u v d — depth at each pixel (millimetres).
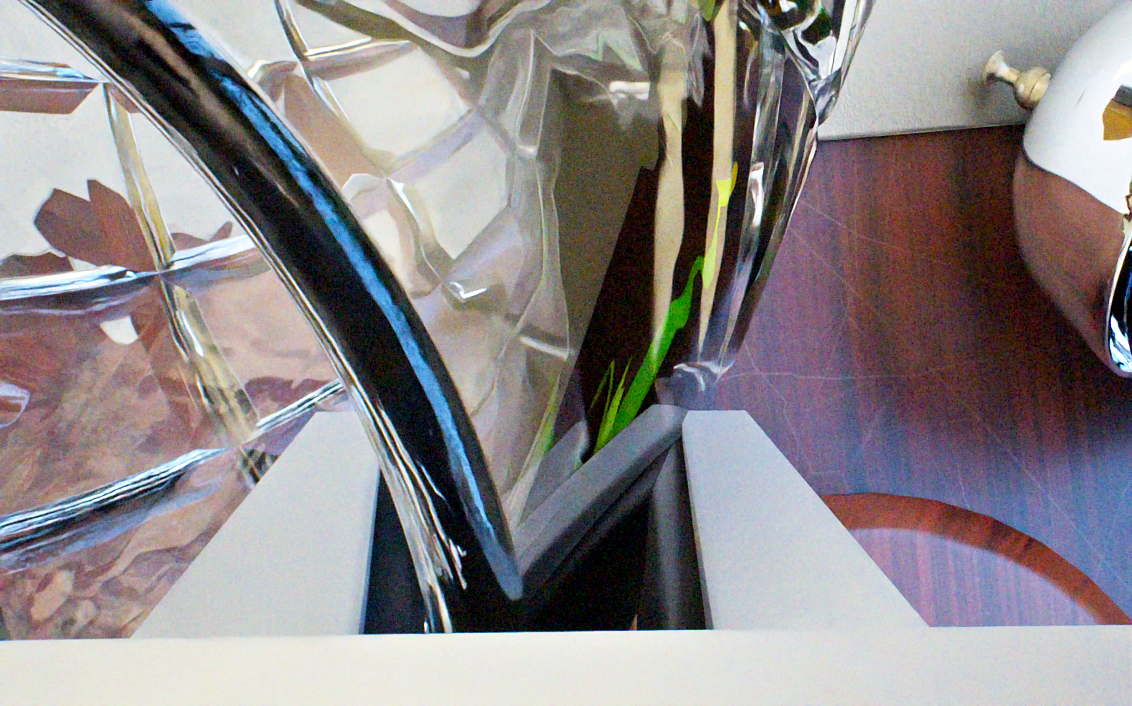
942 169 507
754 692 82
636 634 85
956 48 505
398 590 135
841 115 496
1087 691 83
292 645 83
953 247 507
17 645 83
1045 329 513
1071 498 513
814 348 496
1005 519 508
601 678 83
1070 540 513
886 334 501
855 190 500
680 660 84
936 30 503
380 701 81
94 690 81
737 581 134
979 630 86
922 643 85
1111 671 84
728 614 130
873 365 500
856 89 497
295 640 84
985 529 468
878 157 502
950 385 506
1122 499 517
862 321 500
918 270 504
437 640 84
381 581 136
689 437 151
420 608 148
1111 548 516
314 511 139
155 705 80
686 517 144
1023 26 510
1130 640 86
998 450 508
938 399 505
